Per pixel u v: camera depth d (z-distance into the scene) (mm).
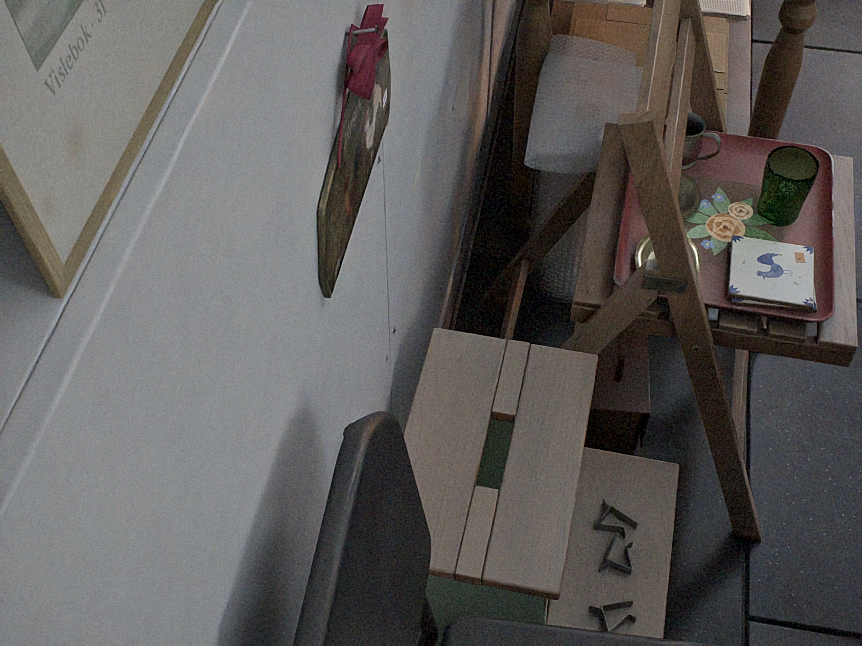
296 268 902
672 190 1339
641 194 1347
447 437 1421
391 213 1321
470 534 1333
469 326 2125
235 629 871
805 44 2686
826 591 1784
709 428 1647
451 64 1665
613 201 1665
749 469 1929
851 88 2582
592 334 1550
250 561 888
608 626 1486
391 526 959
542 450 1409
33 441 487
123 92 585
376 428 913
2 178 486
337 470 870
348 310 1143
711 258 1586
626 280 1484
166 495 665
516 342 1519
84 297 540
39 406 499
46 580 516
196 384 692
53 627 531
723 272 1569
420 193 1534
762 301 1523
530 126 2064
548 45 1938
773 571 1806
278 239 835
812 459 1942
